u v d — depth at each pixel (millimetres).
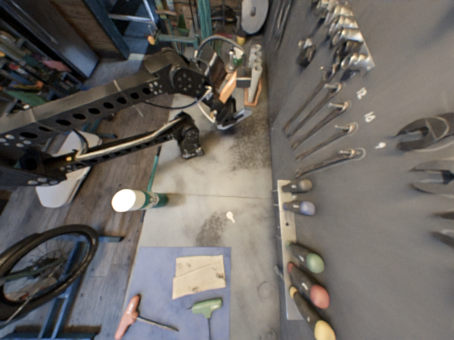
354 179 180
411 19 131
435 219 109
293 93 375
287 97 414
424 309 112
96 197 1305
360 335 161
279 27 528
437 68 112
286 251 307
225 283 401
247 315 386
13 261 623
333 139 215
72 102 192
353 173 182
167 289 392
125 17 1912
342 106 200
